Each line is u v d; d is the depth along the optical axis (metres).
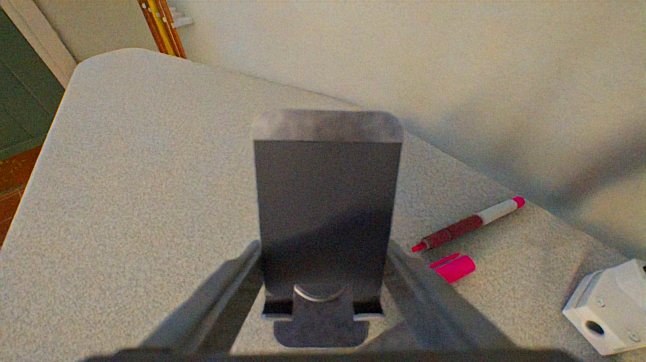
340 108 0.320
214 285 0.090
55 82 1.165
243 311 0.096
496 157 0.418
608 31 0.265
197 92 0.331
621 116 0.291
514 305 0.180
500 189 0.246
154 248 0.197
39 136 1.234
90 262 0.188
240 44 0.797
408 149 0.277
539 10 0.293
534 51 0.315
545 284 0.190
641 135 0.287
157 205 0.221
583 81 0.298
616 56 0.270
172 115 0.299
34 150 1.246
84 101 0.311
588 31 0.275
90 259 0.189
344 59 0.535
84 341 0.157
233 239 0.204
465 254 0.203
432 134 0.480
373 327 0.168
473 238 0.212
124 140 0.270
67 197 0.223
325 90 0.628
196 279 0.183
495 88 0.367
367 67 0.505
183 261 0.191
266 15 0.638
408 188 0.243
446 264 0.187
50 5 1.023
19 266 0.184
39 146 1.251
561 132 0.339
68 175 0.238
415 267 0.105
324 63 0.583
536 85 0.332
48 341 0.156
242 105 0.316
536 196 0.405
